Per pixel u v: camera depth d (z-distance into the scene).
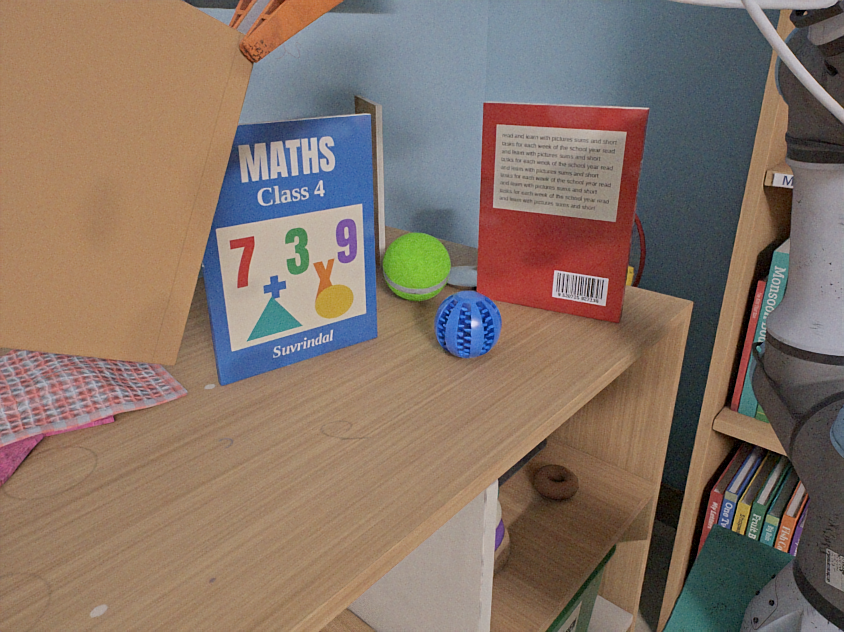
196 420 0.547
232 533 0.422
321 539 0.416
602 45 1.079
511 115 0.702
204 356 0.657
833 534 0.374
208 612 0.364
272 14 0.306
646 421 0.864
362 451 0.505
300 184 0.583
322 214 0.607
